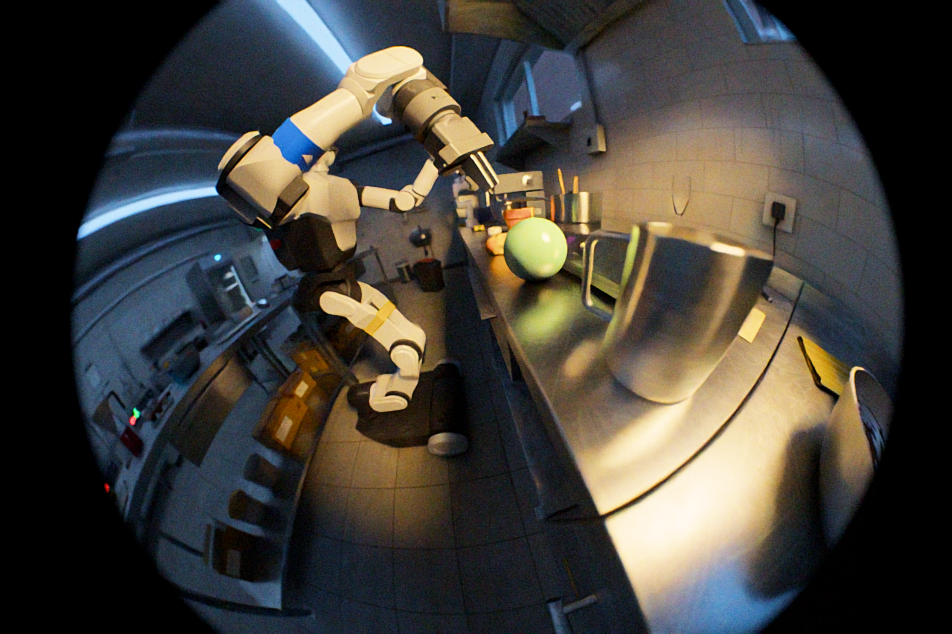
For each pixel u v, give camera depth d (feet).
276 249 1.317
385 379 3.235
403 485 2.373
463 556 1.459
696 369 0.294
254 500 1.033
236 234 6.555
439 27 1.615
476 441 2.989
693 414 0.315
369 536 1.590
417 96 0.529
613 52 0.813
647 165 1.485
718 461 0.196
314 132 0.400
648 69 0.678
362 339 5.279
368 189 1.979
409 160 8.795
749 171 0.478
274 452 2.068
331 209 1.324
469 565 1.348
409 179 9.375
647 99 0.971
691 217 1.245
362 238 10.523
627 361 0.421
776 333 0.345
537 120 2.208
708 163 0.815
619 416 0.386
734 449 0.191
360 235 10.396
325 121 0.406
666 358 0.326
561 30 0.874
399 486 2.355
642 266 0.330
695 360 0.285
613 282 0.769
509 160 4.535
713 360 0.275
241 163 0.257
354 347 4.958
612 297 0.866
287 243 1.289
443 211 10.782
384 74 0.388
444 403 3.081
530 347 0.665
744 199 0.640
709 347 0.260
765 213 0.486
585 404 0.439
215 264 4.296
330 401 3.259
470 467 2.603
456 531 1.768
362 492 2.208
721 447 0.215
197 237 3.456
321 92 2.498
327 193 1.226
